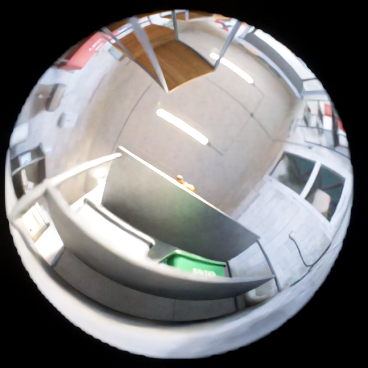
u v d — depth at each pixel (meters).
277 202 1.304
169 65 0.509
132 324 0.111
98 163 0.485
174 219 0.935
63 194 1.830
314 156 0.710
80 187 2.635
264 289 0.602
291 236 0.776
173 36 0.272
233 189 2.588
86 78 0.697
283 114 1.596
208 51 1.134
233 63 1.231
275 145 1.812
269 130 1.891
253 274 0.943
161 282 0.306
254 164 2.291
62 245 0.369
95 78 0.876
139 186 0.824
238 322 0.104
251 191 2.047
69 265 0.309
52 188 0.188
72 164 1.833
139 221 0.974
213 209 0.876
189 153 2.307
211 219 0.920
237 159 2.284
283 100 1.388
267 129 1.892
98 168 2.531
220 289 0.373
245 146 2.144
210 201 2.753
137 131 2.147
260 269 0.908
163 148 2.289
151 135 2.181
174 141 2.219
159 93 1.785
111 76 1.165
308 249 0.407
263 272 0.830
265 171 1.888
